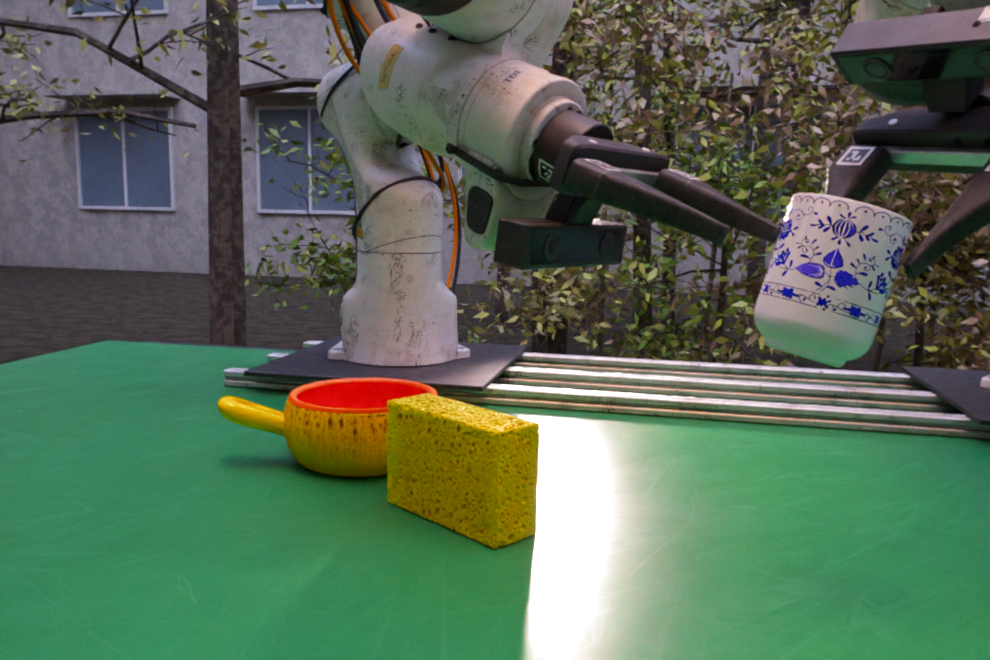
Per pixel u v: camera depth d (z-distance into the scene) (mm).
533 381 1058
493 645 430
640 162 561
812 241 447
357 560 529
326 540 560
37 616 451
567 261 568
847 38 517
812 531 593
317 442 678
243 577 502
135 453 746
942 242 451
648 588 498
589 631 446
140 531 569
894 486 695
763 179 4183
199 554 534
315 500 636
